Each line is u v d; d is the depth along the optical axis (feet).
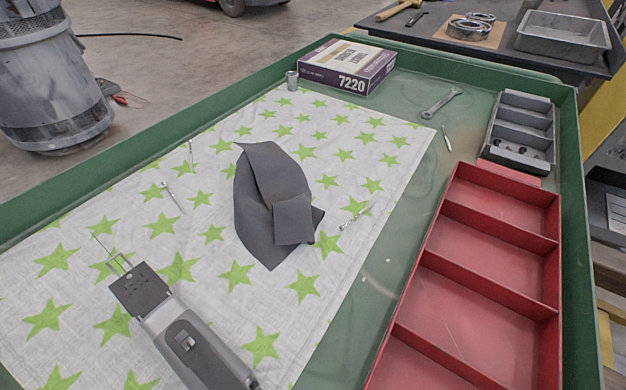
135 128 6.558
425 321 0.971
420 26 3.127
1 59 4.363
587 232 1.073
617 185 4.738
